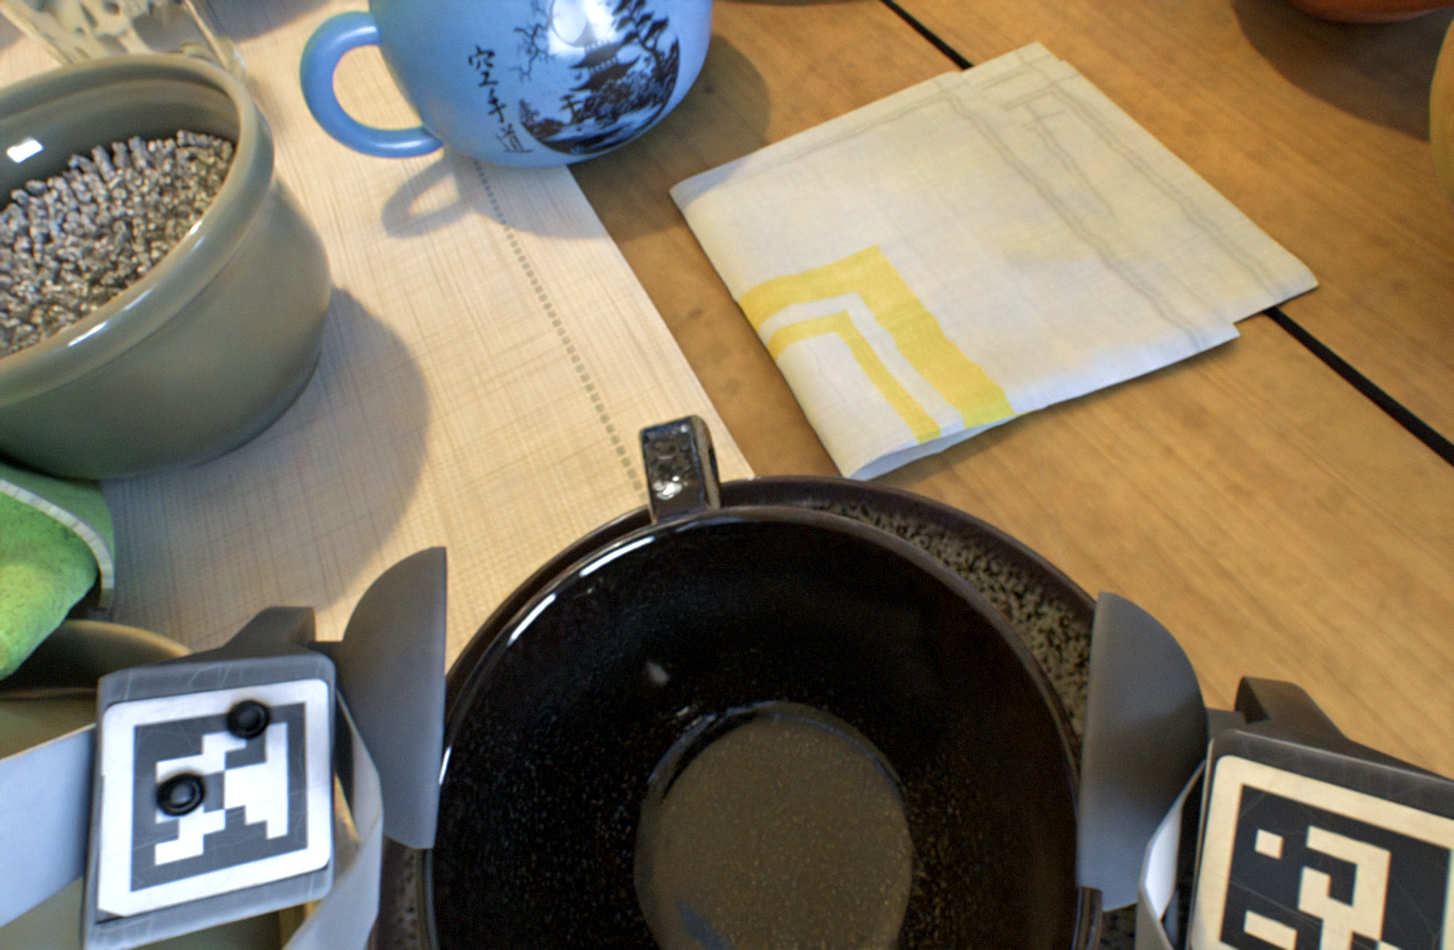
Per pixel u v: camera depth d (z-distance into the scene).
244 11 0.380
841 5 0.305
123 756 0.073
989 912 0.123
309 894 0.081
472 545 0.214
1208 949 0.076
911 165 0.251
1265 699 0.091
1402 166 0.224
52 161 0.244
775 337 0.221
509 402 0.236
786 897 0.144
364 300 0.268
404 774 0.097
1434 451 0.189
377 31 0.254
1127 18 0.274
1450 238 0.211
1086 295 0.216
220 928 0.153
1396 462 0.185
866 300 0.228
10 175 0.241
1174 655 0.100
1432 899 0.067
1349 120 0.236
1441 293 0.203
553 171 0.284
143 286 0.181
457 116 0.255
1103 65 0.265
